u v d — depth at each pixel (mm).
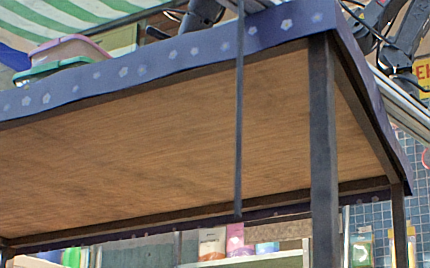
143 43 3626
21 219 1509
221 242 2746
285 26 698
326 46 697
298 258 2465
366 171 1234
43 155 1110
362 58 815
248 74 843
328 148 659
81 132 1016
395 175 1190
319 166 658
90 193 1326
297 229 1378
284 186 1312
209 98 909
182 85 869
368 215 2657
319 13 686
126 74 795
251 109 948
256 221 1430
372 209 2654
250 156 1139
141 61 788
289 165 1190
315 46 703
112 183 1267
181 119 977
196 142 1069
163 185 1287
